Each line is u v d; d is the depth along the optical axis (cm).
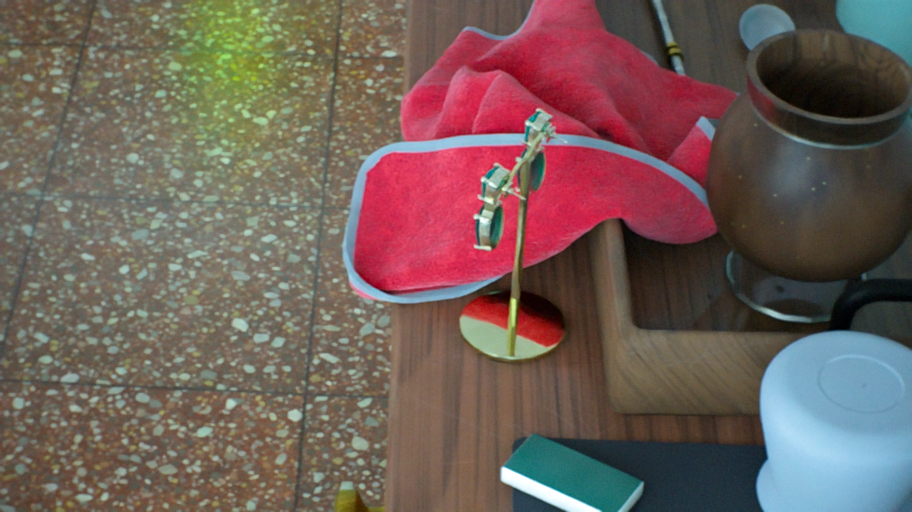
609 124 90.5
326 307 217.4
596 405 83.7
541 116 83.4
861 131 81.1
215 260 222.6
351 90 249.3
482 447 81.5
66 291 217.2
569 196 87.0
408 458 80.8
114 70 250.2
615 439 82.2
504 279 89.7
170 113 243.7
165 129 241.1
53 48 253.4
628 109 94.5
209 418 203.2
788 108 81.4
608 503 77.6
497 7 107.2
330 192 233.1
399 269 88.2
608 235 86.0
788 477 76.4
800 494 76.5
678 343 81.0
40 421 201.5
